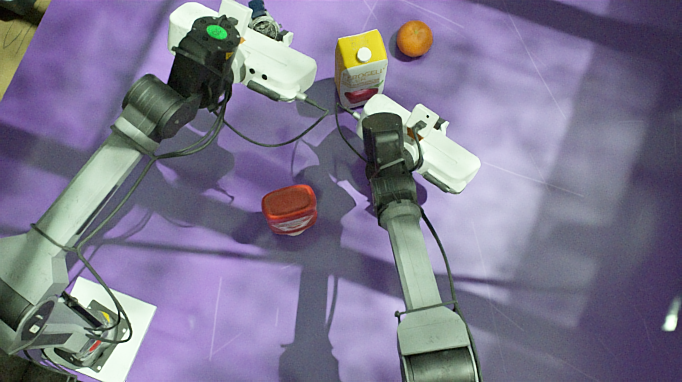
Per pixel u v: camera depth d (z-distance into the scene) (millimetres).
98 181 894
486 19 1441
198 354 1311
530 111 1403
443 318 940
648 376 1304
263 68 994
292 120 1399
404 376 910
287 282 1337
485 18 1442
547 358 1310
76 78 1416
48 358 1241
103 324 1173
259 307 1328
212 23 923
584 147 1389
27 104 1406
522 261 1345
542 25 1439
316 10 1445
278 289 1335
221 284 1336
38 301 883
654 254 1348
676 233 1356
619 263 1345
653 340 1317
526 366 1308
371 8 1446
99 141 1391
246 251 1349
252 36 1039
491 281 1338
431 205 1366
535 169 1380
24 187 1373
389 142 1093
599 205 1366
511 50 1428
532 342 1316
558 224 1359
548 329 1321
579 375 1305
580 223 1360
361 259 1346
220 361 1309
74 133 1394
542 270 1342
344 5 1447
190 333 1319
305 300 1331
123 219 1361
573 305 1329
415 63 1423
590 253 1348
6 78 2099
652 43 1431
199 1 1449
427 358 914
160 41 1432
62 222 889
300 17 1442
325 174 1378
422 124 1143
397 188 1075
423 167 1197
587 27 1438
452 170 1183
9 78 2099
